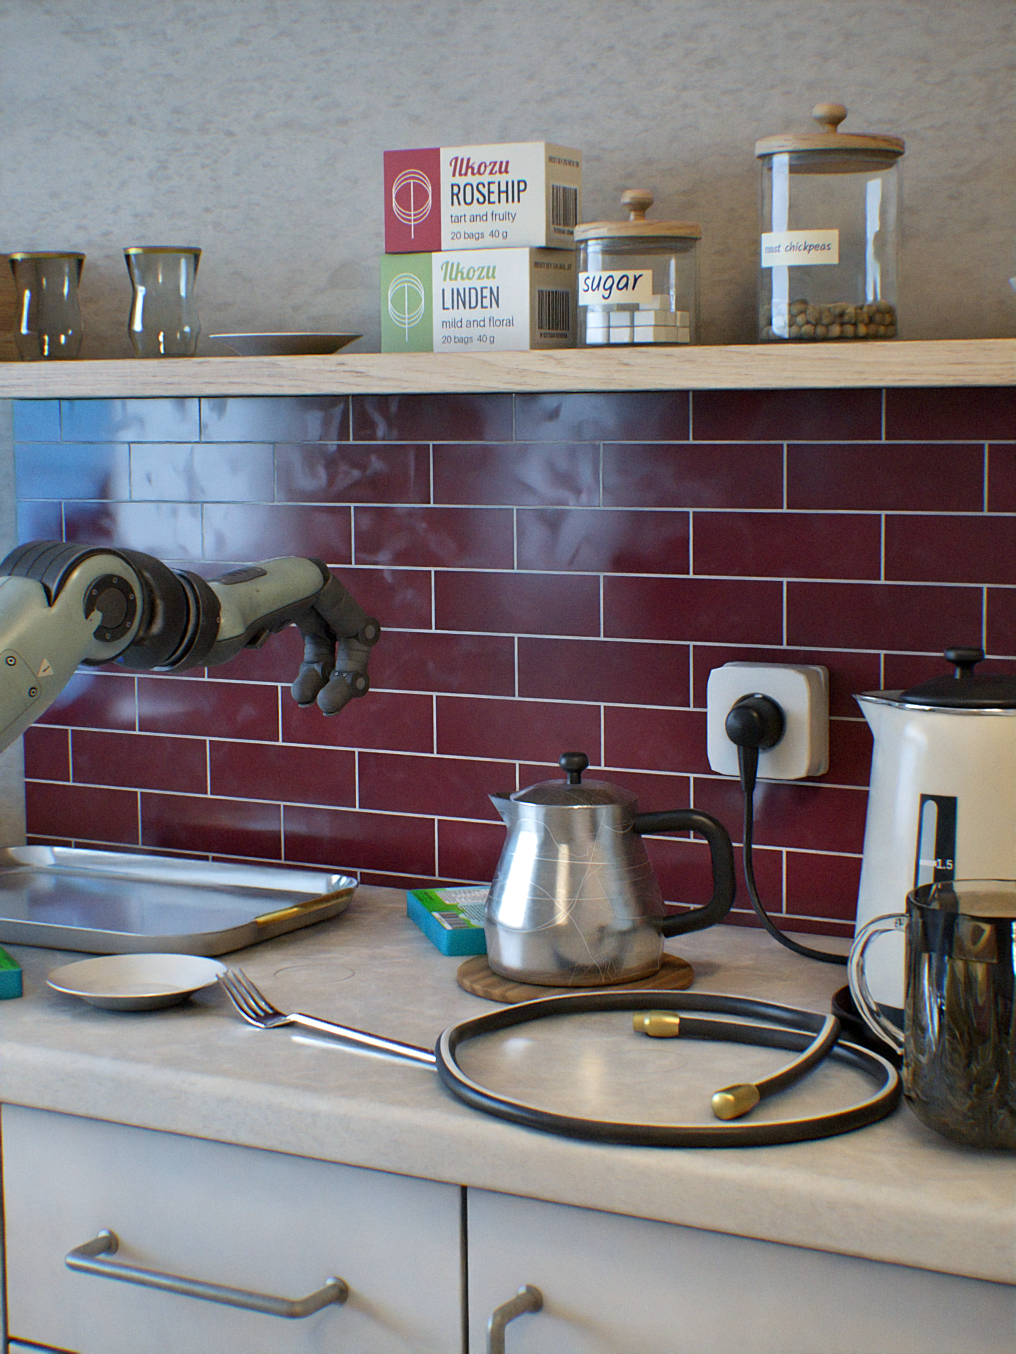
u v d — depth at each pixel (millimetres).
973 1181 1223
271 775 2029
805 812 1784
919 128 1698
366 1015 1568
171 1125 1441
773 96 1751
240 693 2038
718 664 1808
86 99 2070
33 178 2108
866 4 1709
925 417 1707
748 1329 1273
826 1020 1447
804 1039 1461
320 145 1953
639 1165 1280
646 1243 1300
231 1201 1443
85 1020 1563
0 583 1429
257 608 1561
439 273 1755
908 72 1698
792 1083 1375
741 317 1780
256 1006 1564
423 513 1928
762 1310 1268
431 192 1751
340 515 1969
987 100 1671
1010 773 1413
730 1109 1326
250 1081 1418
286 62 1962
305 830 2017
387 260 1778
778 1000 1595
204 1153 1450
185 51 2012
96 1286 1504
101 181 2070
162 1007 1588
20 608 1410
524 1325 1345
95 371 1831
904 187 1707
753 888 1745
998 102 1667
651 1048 1480
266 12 1968
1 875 2033
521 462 1878
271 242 1987
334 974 1681
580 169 1764
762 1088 1351
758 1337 1271
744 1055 1462
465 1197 1364
